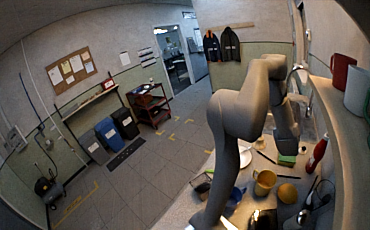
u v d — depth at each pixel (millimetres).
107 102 2378
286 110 293
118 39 2220
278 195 358
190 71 4290
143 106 2609
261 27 1768
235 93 164
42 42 1032
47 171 1420
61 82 1552
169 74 7032
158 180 1628
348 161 65
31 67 1004
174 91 4378
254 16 1708
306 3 426
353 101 98
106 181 1747
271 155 550
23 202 616
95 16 1654
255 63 168
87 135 1831
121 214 1238
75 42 1556
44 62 1194
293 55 1674
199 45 4363
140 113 3073
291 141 311
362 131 70
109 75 2273
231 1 1750
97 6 1537
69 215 1155
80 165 2024
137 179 1703
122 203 1381
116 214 1238
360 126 78
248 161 555
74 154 1918
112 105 2478
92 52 1886
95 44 1881
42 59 1144
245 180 495
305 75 1052
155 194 1448
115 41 2184
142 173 1785
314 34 492
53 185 1312
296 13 977
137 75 2807
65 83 1618
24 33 609
